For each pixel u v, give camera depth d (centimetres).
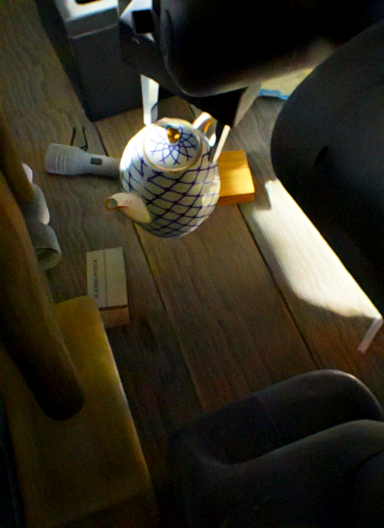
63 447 32.4
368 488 40.0
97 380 34.1
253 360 89.7
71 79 114.4
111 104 111.4
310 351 90.3
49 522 30.8
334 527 40.7
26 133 112.5
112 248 92.6
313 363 89.2
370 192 28.3
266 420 52.7
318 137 31.7
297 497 41.5
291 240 99.6
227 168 104.2
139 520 34.6
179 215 77.9
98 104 110.4
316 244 99.1
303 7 43.7
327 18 44.3
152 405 86.7
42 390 30.2
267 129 111.5
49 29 117.5
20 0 130.2
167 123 76.2
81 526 32.0
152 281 96.6
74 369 31.3
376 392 86.9
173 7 43.8
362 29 44.4
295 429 52.1
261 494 41.9
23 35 125.1
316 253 98.3
